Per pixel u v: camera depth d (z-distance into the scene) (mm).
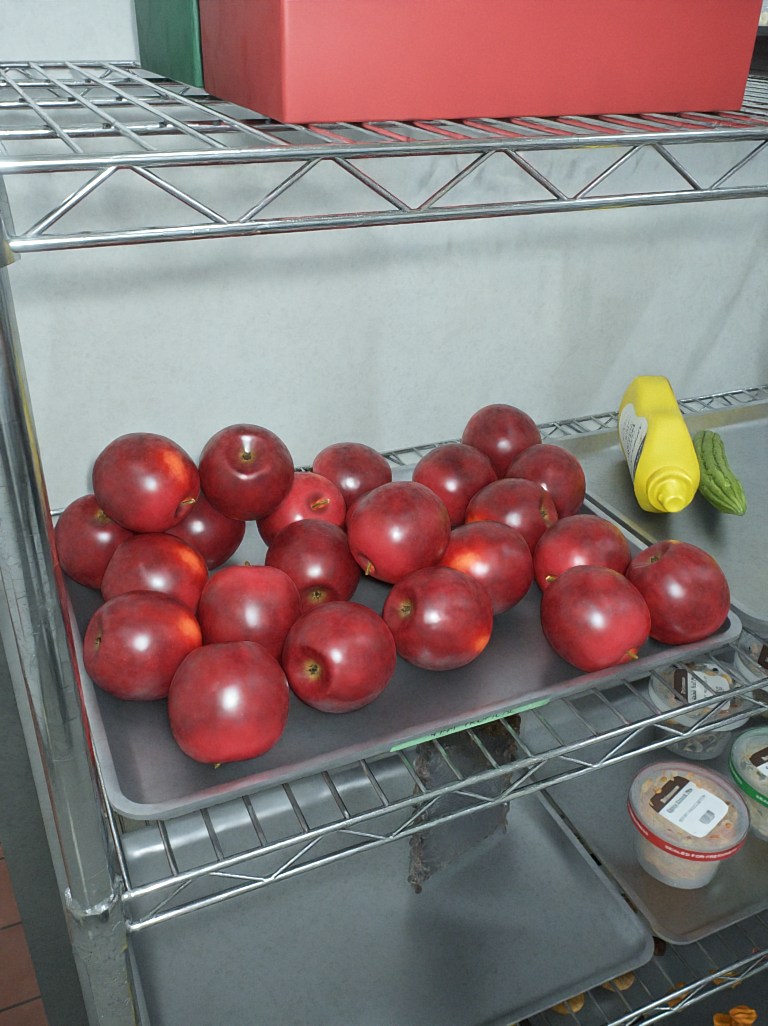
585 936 900
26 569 379
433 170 893
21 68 683
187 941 885
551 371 1069
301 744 593
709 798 962
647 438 825
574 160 952
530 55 430
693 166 1018
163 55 577
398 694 637
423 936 896
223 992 841
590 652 626
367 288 922
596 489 910
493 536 686
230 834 998
